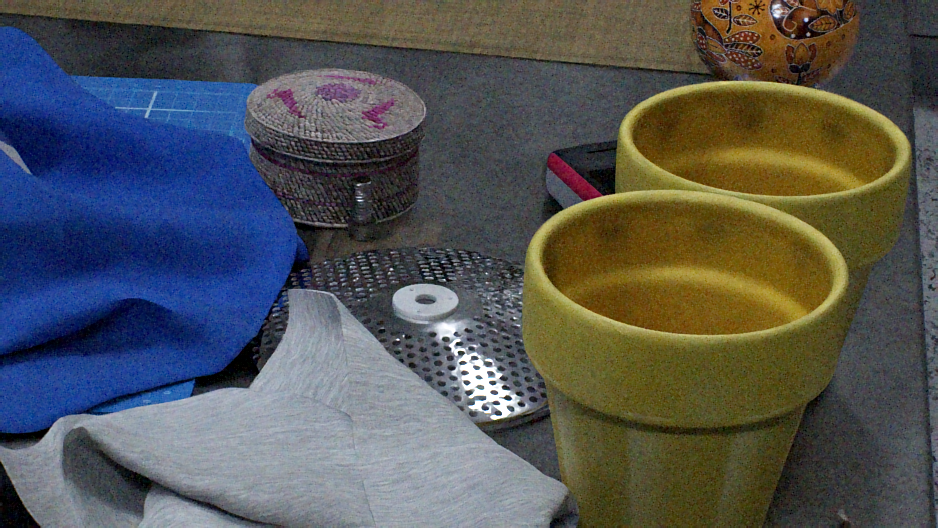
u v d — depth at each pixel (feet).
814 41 3.423
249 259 2.920
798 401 2.301
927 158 10.479
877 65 3.691
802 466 2.608
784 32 3.413
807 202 2.509
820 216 2.519
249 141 3.330
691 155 2.803
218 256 2.903
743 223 2.496
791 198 2.507
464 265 2.956
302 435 2.548
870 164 2.728
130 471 2.525
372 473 2.486
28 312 2.735
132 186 3.132
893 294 2.989
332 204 3.085
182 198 3.118
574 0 3.900
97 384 2.664
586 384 2.285
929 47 10.794
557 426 2.410
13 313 2.748
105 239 2.838
